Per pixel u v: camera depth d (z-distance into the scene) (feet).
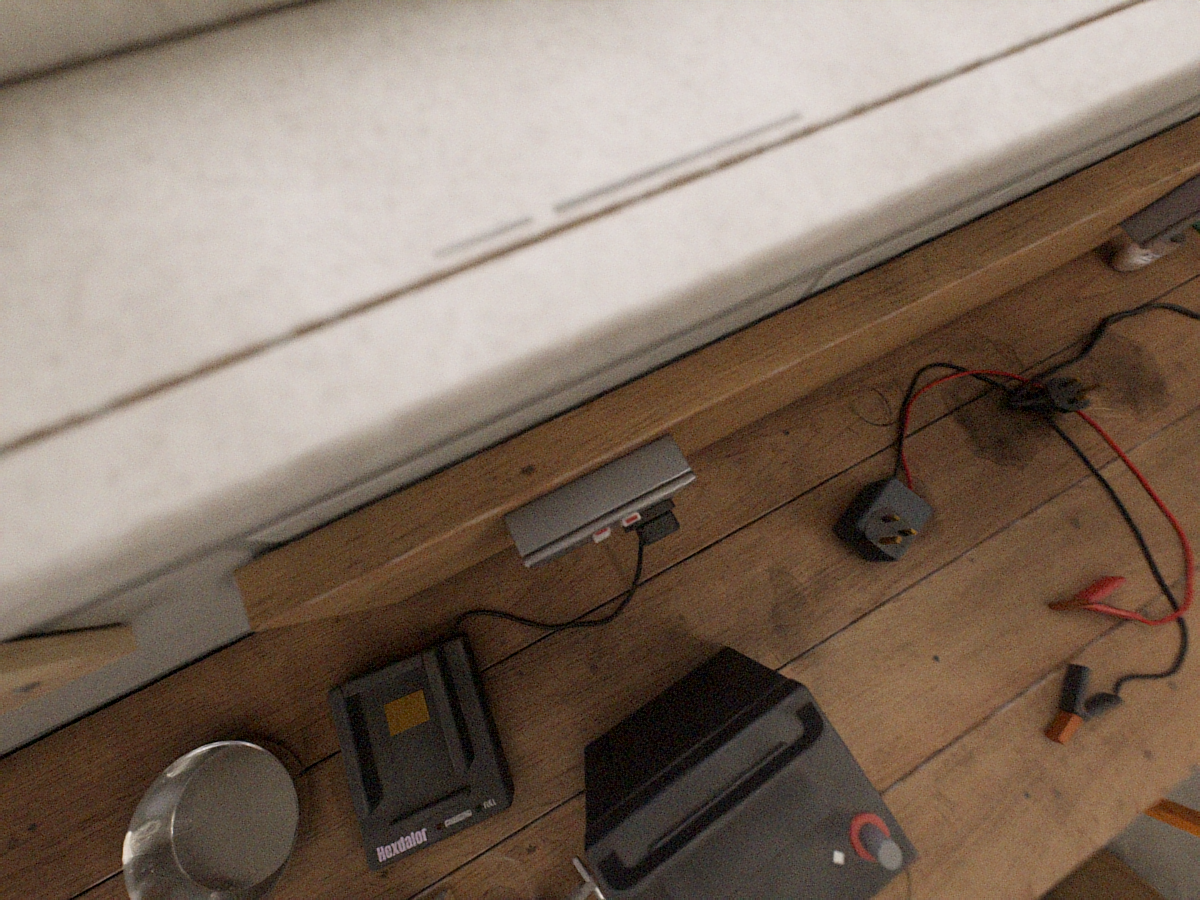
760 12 0.527
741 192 0.454
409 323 0.398
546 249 0.425
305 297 0.401
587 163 0.455
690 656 1.410
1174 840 3.927
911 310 1.068
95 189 0.423
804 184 0.460
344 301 0.402
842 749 0.899
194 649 1.262
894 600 1.484
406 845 1.165
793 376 1.110
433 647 1.227
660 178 0.454
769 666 1.411
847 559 1.512
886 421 1.656
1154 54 0.535
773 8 0.530
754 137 0.474
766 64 0.504
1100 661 1.457
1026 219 1.096
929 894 1.267
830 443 1.624
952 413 1.676
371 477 0.784
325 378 0.381
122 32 0.455
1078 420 1.689
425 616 1.410
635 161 0.459
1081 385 1.612
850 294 1.016
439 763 1.219
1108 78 0.521
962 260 1.055
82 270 0.399
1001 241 1.075
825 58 0.510
